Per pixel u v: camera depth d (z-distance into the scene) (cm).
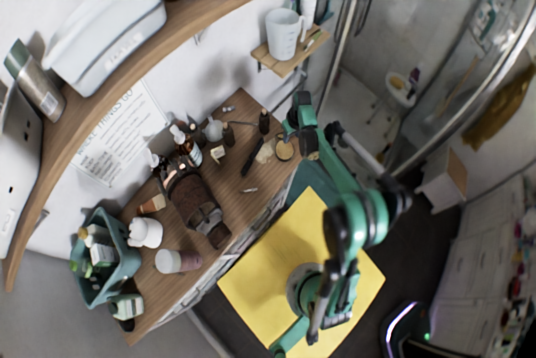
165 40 22.3
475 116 75.2
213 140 65.3
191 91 57.2
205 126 69.0
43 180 14.3
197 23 24.4
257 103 72.2
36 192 13.5
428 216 121.3
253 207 56.5
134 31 19.9
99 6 12.9
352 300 22.5
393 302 98.1
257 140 65.7
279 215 134.4
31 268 19.6
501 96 42.8
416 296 95.2
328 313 23.9
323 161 33.4
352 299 22.4
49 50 12.2
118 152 45.0
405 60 115.0
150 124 50.4
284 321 42.3
